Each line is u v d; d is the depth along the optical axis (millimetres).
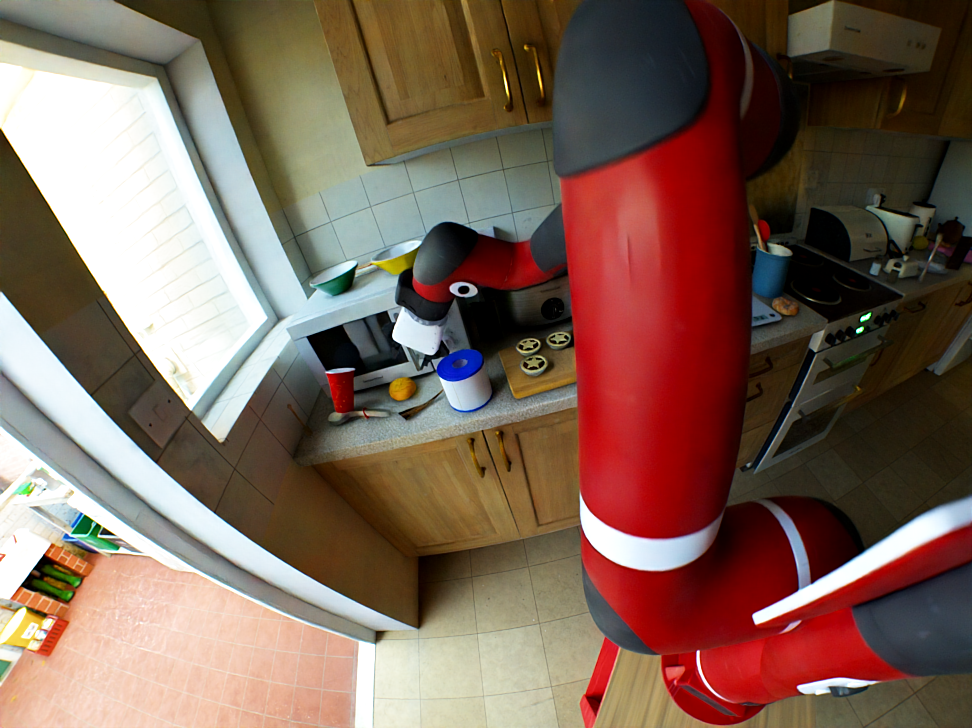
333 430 785
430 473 861
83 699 683
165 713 714
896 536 56
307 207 905
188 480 415
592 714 381
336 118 754
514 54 494
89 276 278
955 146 660
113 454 339
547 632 983
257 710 786
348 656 999
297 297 981
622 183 114
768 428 986
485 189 952
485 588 1178
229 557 574
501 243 495
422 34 452
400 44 460
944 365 1001
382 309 742
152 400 373
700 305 111
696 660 304
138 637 1005
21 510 1133
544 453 859
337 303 754
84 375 264
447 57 489
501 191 960
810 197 971
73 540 1323
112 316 318
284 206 888
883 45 312
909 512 725
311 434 790
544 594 1107
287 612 702
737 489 1191
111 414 298
